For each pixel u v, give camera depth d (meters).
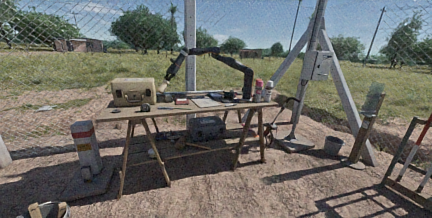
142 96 1.336
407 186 1.515
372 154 2.015
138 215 1.244
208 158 1.954
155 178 1.608
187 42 1.886
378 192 1.590
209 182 1.596
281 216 1.299
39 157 1.810
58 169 1.653
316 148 2.298
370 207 1.423
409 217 1.350
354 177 1.774
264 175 1.729
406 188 1.498
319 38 2.487
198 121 1.826
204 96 1.776
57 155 1.858
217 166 1.826
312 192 1.546
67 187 1.386
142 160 1.405
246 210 1.332
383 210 1.401
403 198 1.536
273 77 2.599
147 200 1.371
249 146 2.255
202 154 2.022
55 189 1.426
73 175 1.588
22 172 1.590
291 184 1.629
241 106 1.511
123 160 1.275
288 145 2.234
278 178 1.698
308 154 2.146
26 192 1.382
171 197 1.411
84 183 1.435
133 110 1.270
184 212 1.287
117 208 1.289
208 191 1.492
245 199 1.432
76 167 1.694
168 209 1.304
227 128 2.086
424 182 1.414
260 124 1.719
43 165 1.696
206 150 1.599
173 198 1.403
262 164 1.901
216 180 1.626
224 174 1.712
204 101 1.580
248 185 1.586
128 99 1.323
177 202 1.368
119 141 2.086
